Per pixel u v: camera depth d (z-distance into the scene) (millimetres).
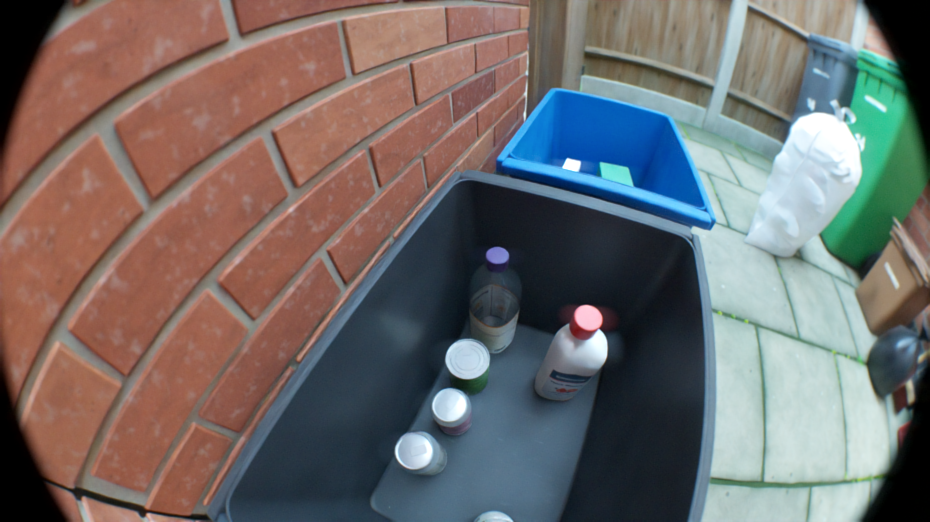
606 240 418
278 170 222
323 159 262
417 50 331
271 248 234
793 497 234
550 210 429
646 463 244
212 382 194
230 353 208
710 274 710
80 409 65
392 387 412
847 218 564
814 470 247
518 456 457
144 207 118
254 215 209
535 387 535
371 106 298
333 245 316
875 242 453
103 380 89
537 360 588
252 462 184
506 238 504
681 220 397
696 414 204
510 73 694
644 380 352
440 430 499
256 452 190
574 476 418
